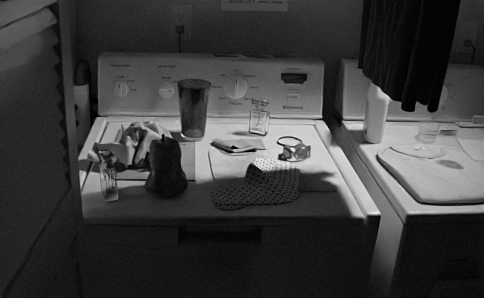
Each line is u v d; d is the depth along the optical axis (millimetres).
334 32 1771
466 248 1182
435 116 1666
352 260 1162
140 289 1143
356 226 1125
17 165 648
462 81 1655
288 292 1182
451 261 1192
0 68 591
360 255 1159
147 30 1712
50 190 776
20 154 664
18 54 642
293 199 1149
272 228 1107
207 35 1737
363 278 1186
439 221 1141
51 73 770
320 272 1167
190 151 1346
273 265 1148
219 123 1561
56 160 799
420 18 895
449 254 1184
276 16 1732
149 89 1563
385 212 1249
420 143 1493
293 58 1618
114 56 1544
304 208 1122
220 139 1407
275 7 1719
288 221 1092
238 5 1706
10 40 608
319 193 1187
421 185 1205
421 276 1201
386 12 1044
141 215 1062
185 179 1152
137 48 1733
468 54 1843
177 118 1570
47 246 756
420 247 1167
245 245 1120
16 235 656
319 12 1739
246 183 1189
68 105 825
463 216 1142
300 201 1149
